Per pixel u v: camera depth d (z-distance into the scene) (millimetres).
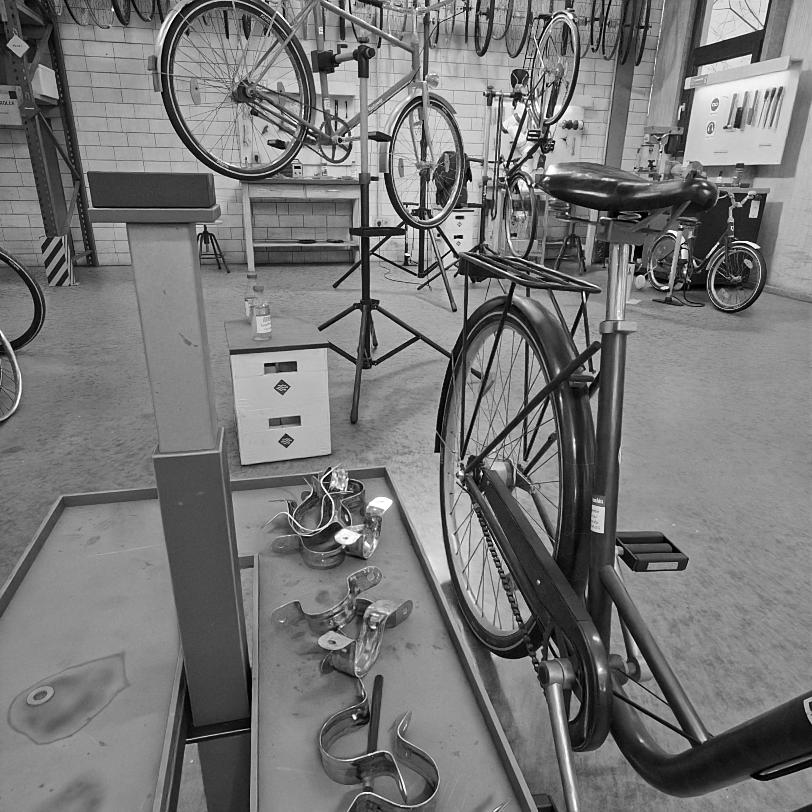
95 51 5439
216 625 406
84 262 6034
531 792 950
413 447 2147
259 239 6340
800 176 4939
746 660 1219
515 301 1080
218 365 3017
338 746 385
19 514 1687
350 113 6083
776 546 1602
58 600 511
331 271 5985
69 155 5564
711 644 1260
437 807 349
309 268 6149
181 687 422
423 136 4492
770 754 517
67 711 407
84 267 5957
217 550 386
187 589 391
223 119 5863
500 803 352
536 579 891
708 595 1408
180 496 367
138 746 383
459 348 1442
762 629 1304
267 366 2062
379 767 358
